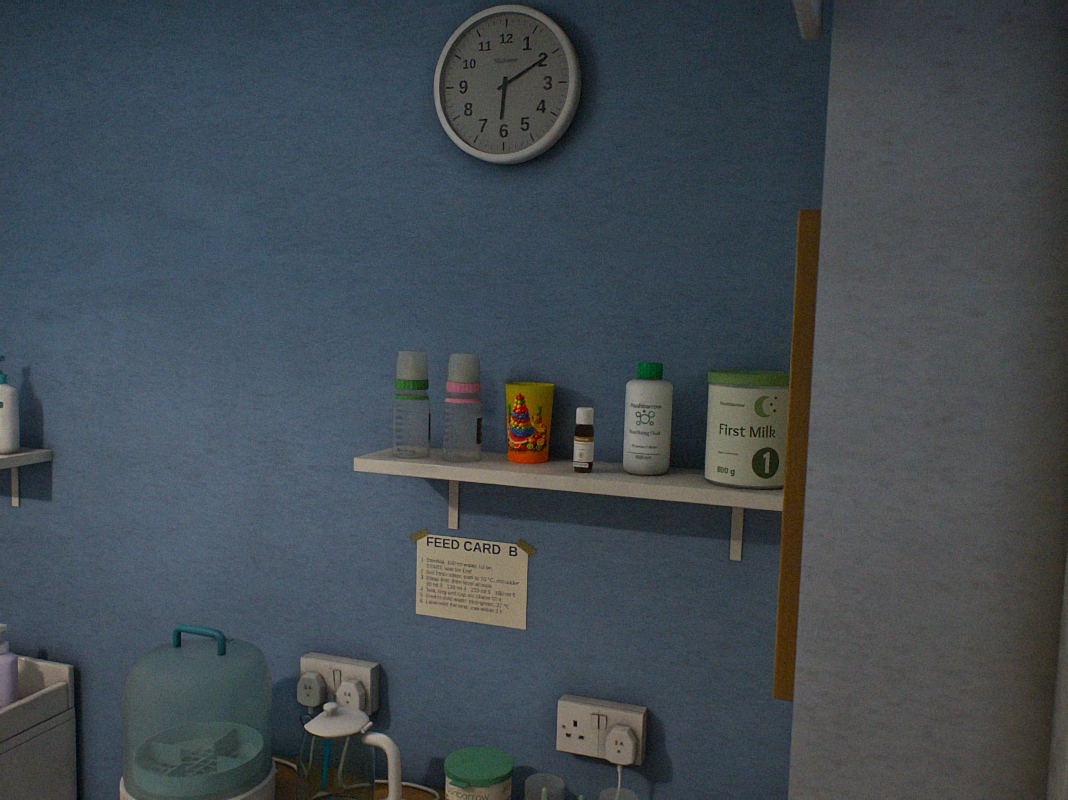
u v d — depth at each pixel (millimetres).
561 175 1585
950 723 641
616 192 1558
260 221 1780
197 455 1869
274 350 1793
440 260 1668
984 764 637
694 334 1535
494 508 1673
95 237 1907
